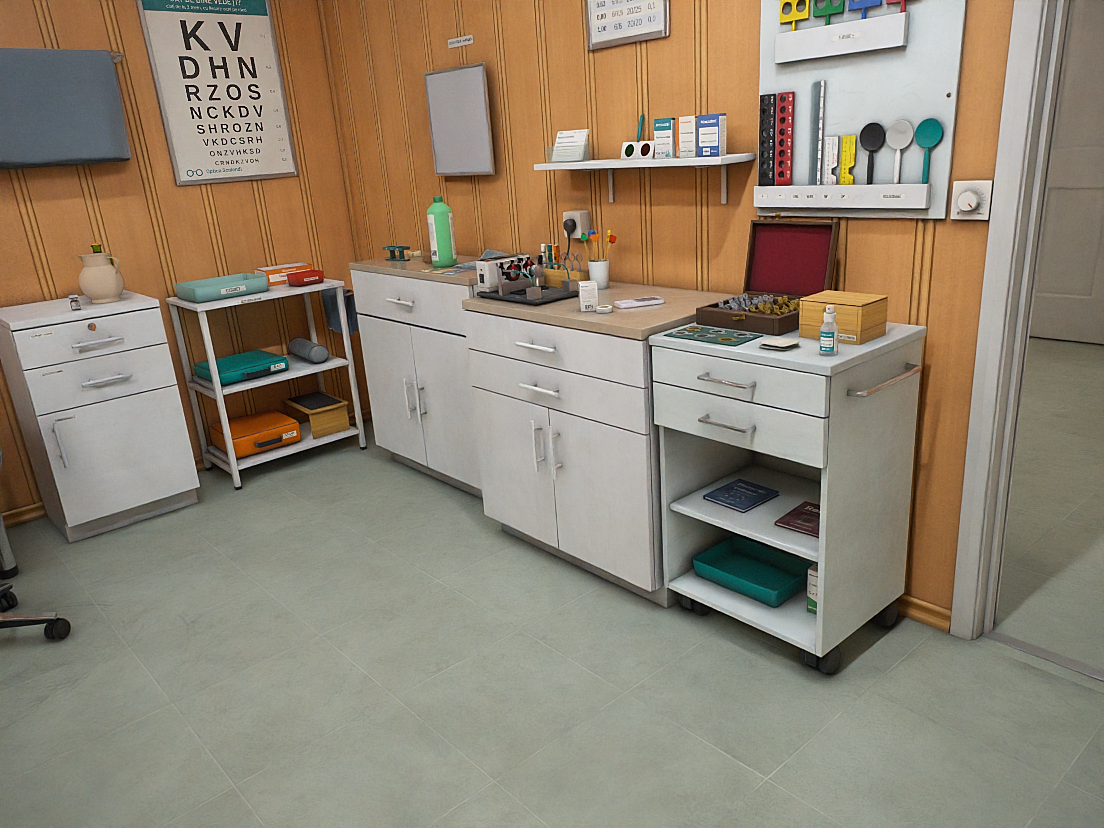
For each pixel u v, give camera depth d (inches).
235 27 134.86
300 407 144.71
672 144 90.61
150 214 132.19
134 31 126.01
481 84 114.90
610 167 95.61
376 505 125.13
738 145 89.07
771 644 85.20
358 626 93.82
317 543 114.42
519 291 101.02
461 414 117.98
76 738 79.34
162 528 122.87
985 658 80.96
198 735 78.29
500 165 119.24
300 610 98.03
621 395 85.45
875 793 65.98
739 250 92.43
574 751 72.50
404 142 135.77
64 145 118.77
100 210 127.59
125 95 126.79
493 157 117.39
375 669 85.89
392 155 139.41
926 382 80.42
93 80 119.76
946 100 72.09
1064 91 171.46
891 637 85.04
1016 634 84.27
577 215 107.60
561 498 97.83
